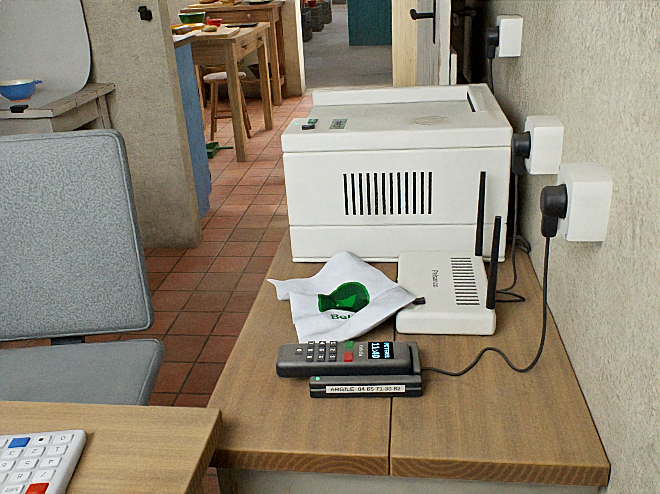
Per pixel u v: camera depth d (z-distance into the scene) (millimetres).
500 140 931
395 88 1252
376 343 759
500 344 812
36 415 672
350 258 999
